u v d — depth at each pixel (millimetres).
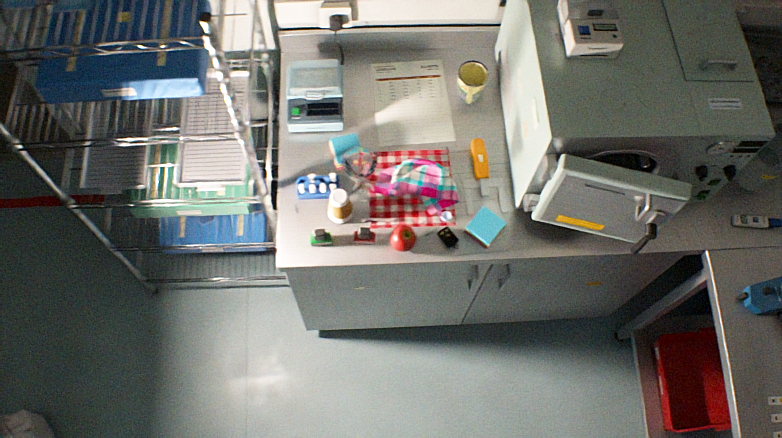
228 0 1883
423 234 1869
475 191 1921
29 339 2637
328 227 1870
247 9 1925
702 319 2531
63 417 2525
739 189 1945
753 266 1853
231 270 2774
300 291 2104
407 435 2544
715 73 1585
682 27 1635
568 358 2667
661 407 2389
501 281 2107
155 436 2514
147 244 2807
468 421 2568
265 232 2559
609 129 1526
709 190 1822
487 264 1945
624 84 1574
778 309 1782
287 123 1923
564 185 1608
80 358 2617
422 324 2573
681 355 2472
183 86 1554
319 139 1972
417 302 2282
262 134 2594
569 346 2686
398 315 2430
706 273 1873
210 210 2214
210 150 1949
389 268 1935
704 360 2466
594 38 1541
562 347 2684
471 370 2643
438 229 1875
